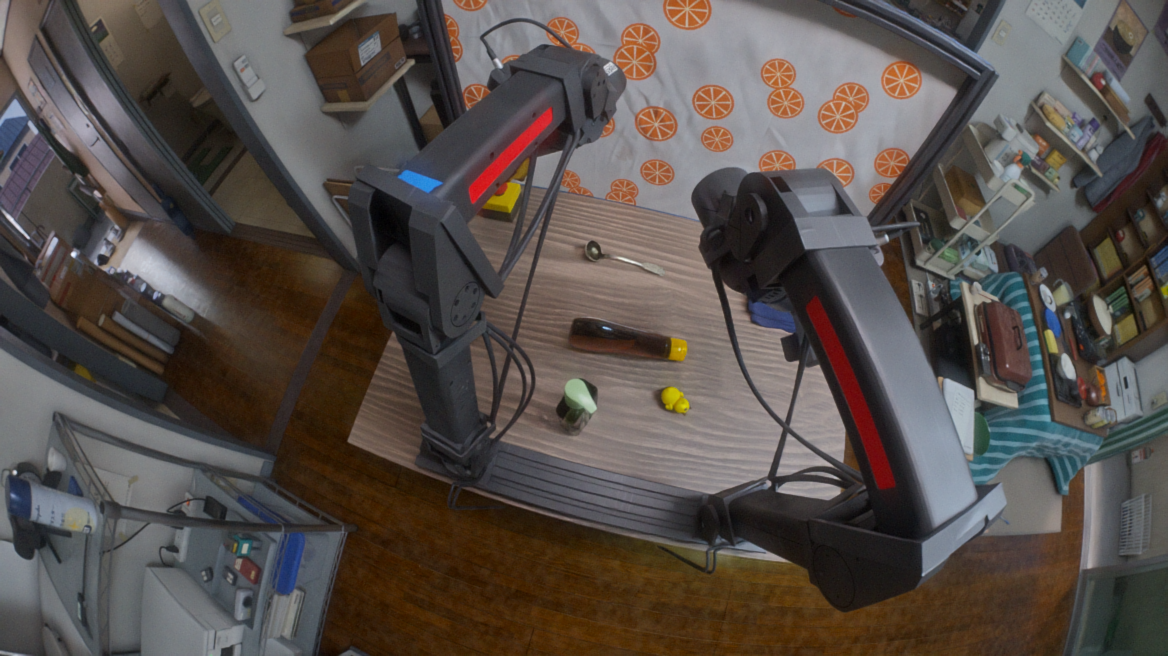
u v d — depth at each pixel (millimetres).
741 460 630
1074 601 788
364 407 655
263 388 1372
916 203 1710
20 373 230
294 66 907
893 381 176
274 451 1264
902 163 533
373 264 269
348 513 1192
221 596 666
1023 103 998
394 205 244
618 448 639
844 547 190
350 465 1268
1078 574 862
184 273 1632
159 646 423
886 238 295
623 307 748
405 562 1136
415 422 648
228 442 997
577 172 803
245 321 1505
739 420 659
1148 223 726
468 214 277
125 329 1097
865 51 400
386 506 1215
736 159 663
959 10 1858
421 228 226
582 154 754
